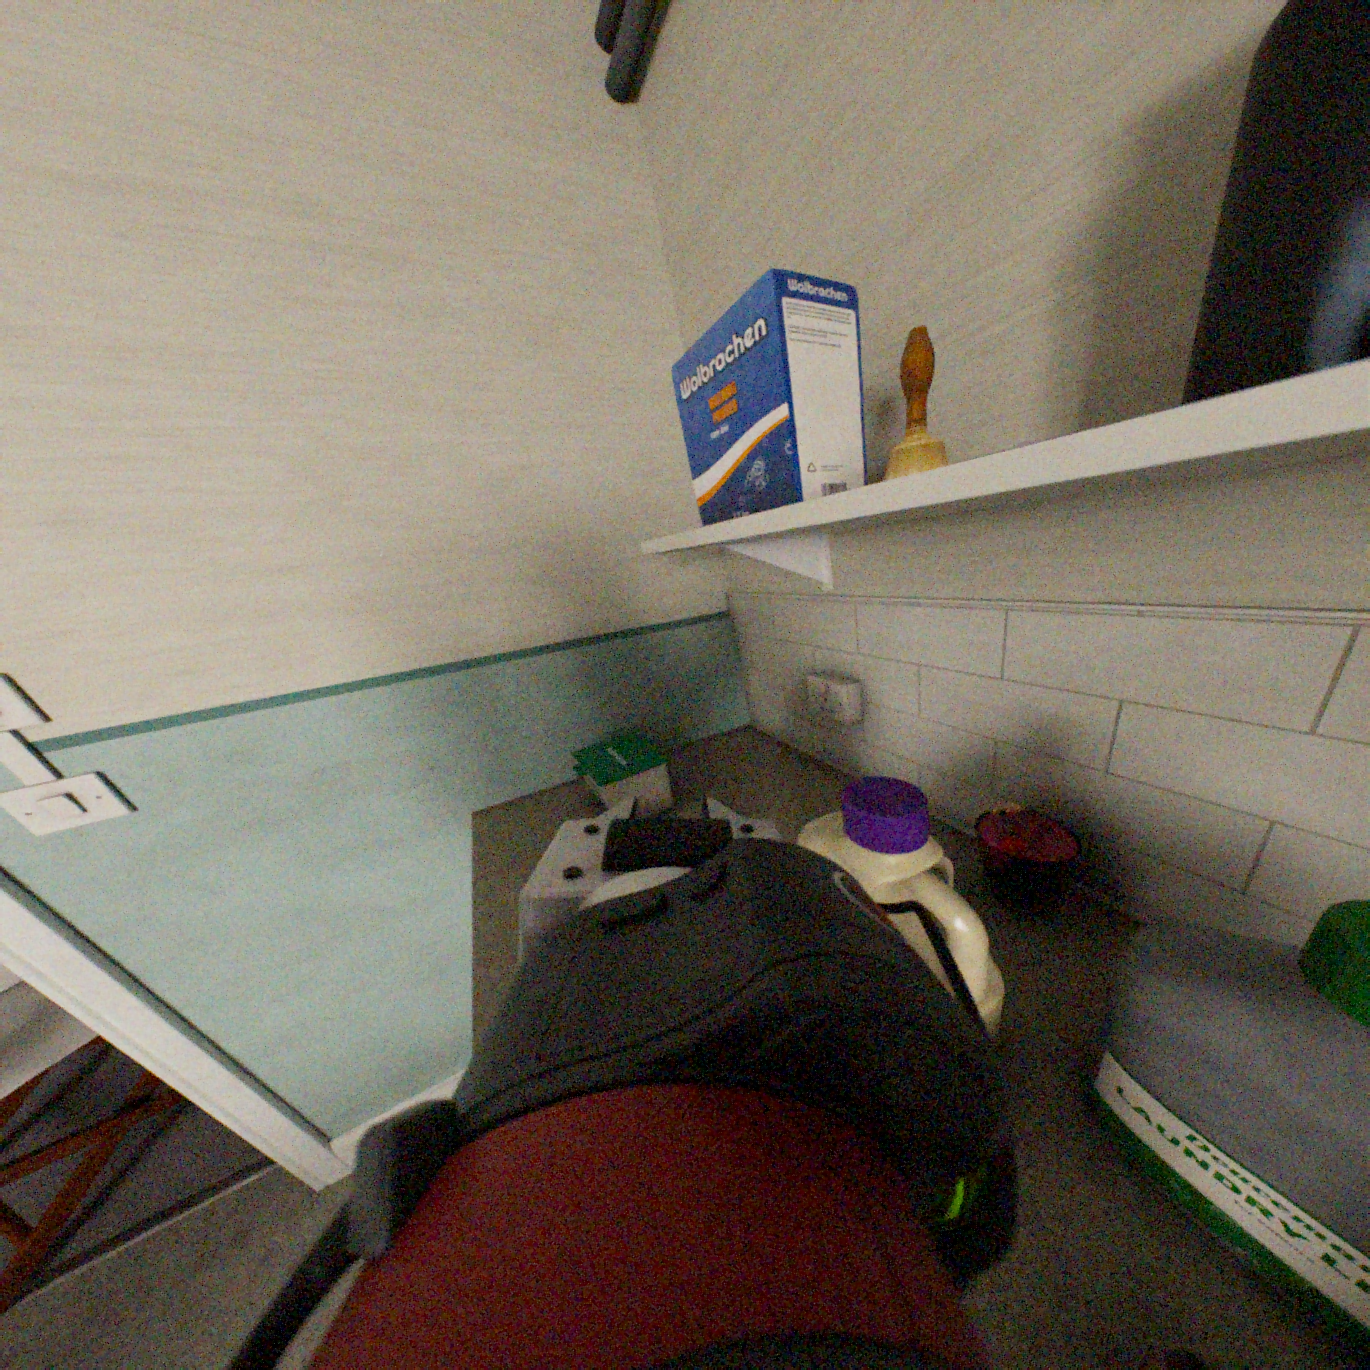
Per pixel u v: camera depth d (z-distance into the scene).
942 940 0.139
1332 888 0.312
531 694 0.783
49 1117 1.031
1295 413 0.125
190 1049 0.676
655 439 0.760
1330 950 0.177
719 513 0.518
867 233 0.423
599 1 0.574
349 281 0.540
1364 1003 0.167
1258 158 0.190
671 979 0.079
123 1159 0.932
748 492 0.459
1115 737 0.394
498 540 0.692
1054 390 0.348
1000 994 0.295
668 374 0.741
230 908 0.663
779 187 0.483
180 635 0.558
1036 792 0.479
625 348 0.700
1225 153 0.247
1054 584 0.399
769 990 0.066
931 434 0.442
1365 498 0.250
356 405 0.574
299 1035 0.762
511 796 0.819
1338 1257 0.191
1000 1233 0.066
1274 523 0.280
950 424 0.424
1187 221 0.266
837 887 0.098
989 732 0.501
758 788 0.750
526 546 0.713
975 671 0.487
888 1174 0.063
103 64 0.425
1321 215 0.180
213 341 0.504
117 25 0.422
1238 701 0.318
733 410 0.431
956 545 0.463
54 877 0.566
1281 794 0.316
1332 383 0.118
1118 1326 0.218
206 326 0.498
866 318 0.455
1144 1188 0.261
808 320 0.363
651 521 0.797
